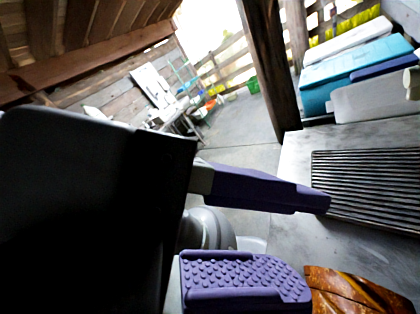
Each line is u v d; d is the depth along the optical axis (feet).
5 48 4.448
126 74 8.167
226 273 0.263
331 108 3.076
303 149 1.599
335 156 1.315
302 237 1.080
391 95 2.554
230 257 0.296
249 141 6.878
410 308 0.671
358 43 5.199
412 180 0.971
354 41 5.209
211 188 0.193
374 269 0.848
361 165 1.160
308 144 1.614
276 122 4.996
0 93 5.155
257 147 6.273
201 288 0.229
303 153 1.563
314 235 1.056
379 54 4.019
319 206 0.240
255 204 0.215
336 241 0.986
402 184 0.979
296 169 1.471
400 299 0.681
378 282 0.815
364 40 5.104
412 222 0.857
